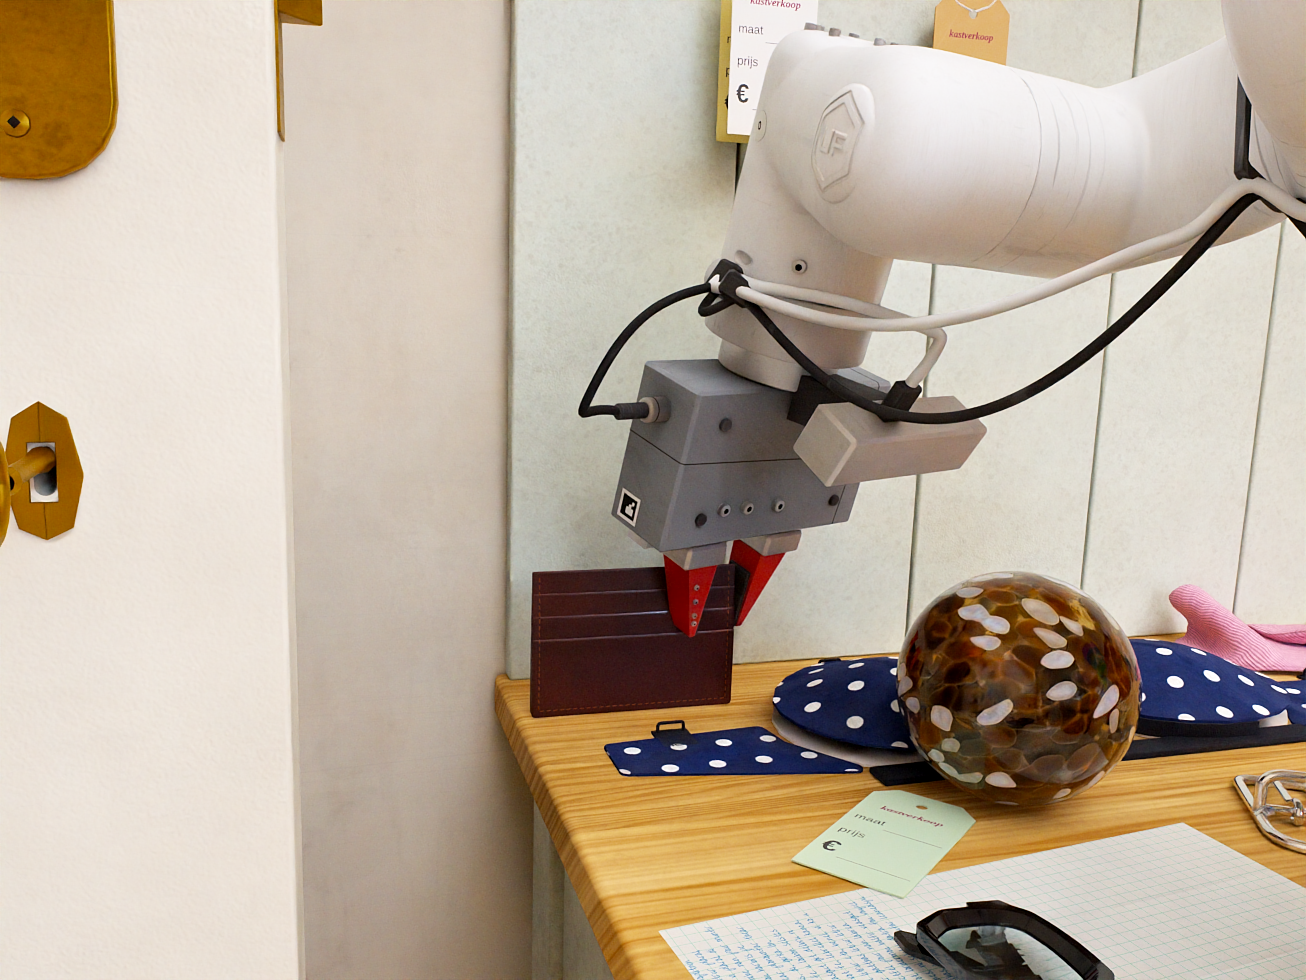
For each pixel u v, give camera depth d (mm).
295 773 315
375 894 639
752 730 559
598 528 620
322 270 571
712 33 589
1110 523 716
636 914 395
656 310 473
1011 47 638
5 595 277
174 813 296
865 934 386
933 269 652
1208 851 452
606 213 590
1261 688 596
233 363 280
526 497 606
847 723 535
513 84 568
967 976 331
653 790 493
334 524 595
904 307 648
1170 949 383
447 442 604
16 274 265
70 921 295
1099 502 710
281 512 290
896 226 396
